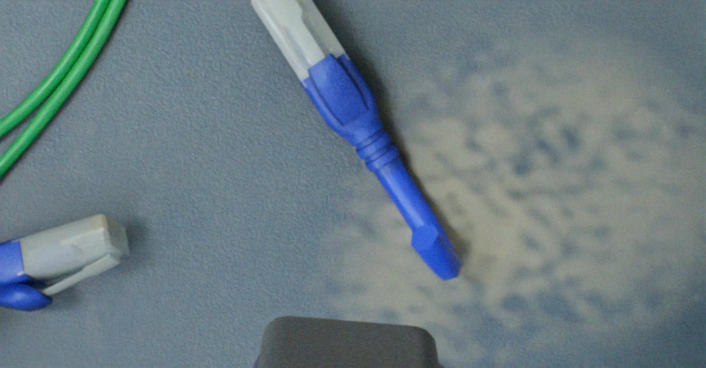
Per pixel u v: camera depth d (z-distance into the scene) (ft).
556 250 1.506
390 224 1.508
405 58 1.505
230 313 1.512
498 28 1.503
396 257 1.507
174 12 1.507
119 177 1.511
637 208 1.504
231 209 1.510
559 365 1.508
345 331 0.531
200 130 1.509
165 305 1.512
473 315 1.508
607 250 1.505
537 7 1.502
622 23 1.501
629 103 1.502
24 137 1.500
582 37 1.502
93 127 1.510
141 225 1.511
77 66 1.498
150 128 1.509
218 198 1.510
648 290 1.505
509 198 1.504
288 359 0.506
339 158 1.507
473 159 1.504
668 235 1.504
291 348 0.514
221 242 1.510
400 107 1.506
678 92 1.502
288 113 1.507
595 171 1.504
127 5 1.507
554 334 1.508
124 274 1.512
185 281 1.512
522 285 1.507
